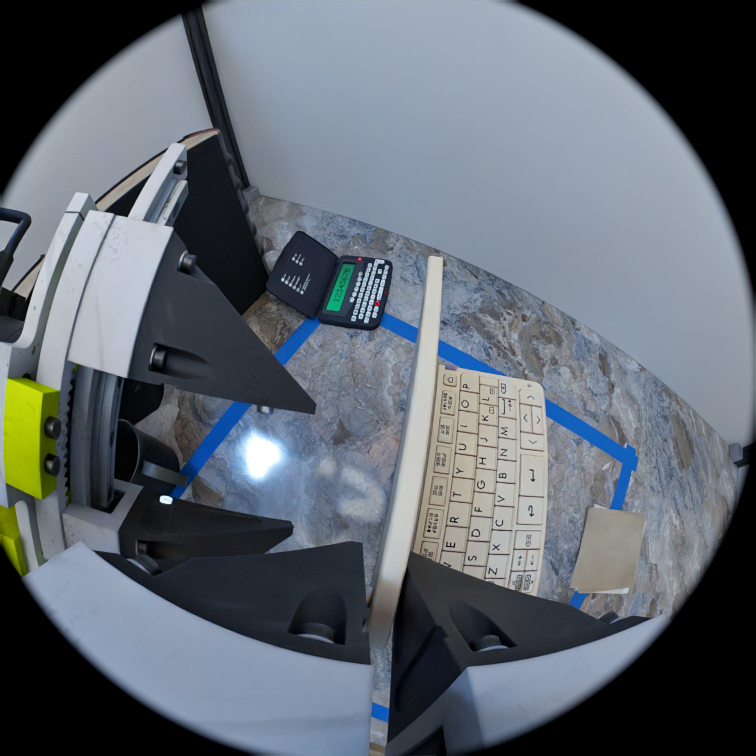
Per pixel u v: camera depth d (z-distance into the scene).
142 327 0.064
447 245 0.456
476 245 0.421
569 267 0.342
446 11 0.139
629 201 0.208
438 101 0.259
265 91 0.344
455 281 0.440
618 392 0.338
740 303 0.146
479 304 0.418
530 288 0.417
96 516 0.057
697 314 0.217
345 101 0.317
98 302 0.057
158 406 0.365
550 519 0.275
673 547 0.209
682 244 0.184
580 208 0.266
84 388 0.062
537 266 0.378
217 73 0.323
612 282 0.306
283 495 0.311
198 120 0.394
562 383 0.352
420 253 0.473
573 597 0.221
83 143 0.229
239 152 0.506
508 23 0.123
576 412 0.332
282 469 0.325
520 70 0.169
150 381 0.067
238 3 0.174
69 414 0.062
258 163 0.516
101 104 0.207
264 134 0.437
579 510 0.273
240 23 0.213
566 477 0.295
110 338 0.059
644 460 0.285
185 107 0.348
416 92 0.261
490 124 0.252
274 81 0.319
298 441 0.340
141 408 0.342
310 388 0.370
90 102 0.187
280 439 0.342
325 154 0.424
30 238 0.233
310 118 0.369
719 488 0.222
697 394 0.281
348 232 0.508
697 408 0.293
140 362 0.065
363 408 0.355
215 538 0.081
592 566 0.229
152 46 0.193
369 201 0.469
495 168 0.300
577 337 0.384
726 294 0.160
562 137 0.209
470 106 0.244
